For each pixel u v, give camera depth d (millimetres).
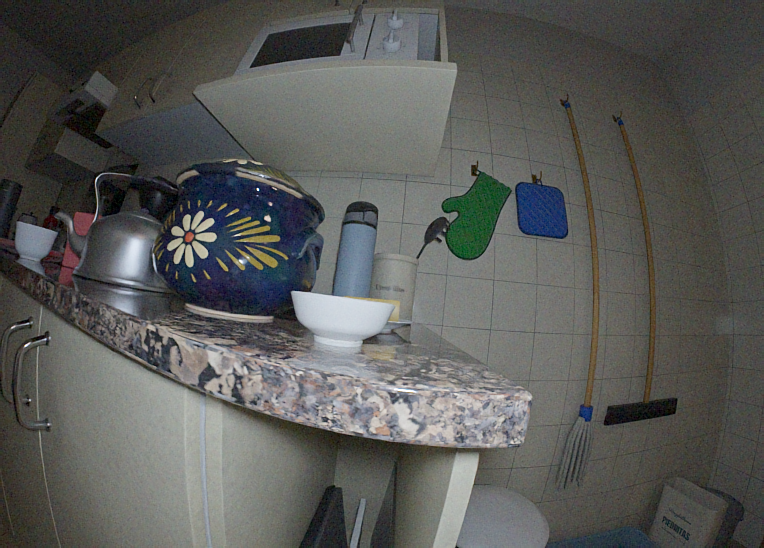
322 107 501
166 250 195
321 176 827
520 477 572
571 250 690
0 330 205
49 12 581
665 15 542
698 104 615
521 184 717
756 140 369
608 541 415
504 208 740
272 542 219
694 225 630
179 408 144
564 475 514
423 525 167
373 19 459
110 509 129
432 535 134
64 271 242
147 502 129
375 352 175
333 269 761
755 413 318
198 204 210
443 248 738
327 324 168
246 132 599
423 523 169
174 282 201
